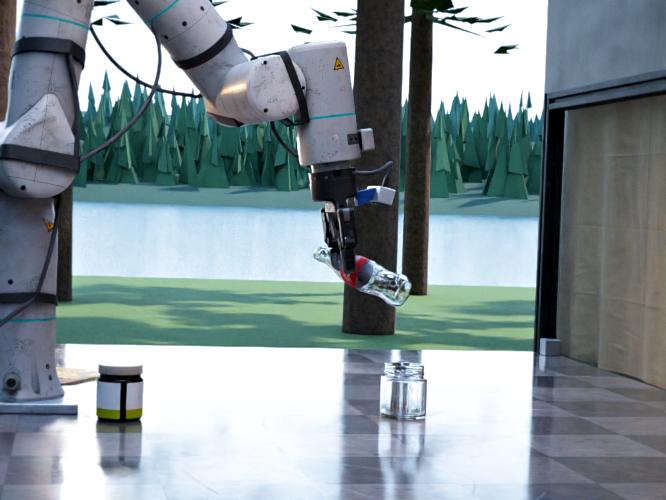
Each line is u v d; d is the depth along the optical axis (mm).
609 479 1750
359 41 13198
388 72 13111
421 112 19032
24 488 1573
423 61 19006
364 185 13142
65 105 2094
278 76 2177
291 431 2029
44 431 1952
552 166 3241
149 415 2129
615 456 1916
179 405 2242
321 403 2321
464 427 2122
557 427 2154
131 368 2056
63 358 2818
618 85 2819
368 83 13121
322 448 1898
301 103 2195
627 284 2904
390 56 13110
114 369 2050
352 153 2234
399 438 2002
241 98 2191
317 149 2220
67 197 15836
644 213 2825
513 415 2263
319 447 1905
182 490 1594
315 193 2249
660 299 2714
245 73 2180
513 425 2159
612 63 6976
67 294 15893
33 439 1886
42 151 2060
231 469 1728
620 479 1752
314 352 3100
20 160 2049
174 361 2836
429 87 19071
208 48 2232
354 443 1947
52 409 2105
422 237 19111
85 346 3053
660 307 2713
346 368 2823
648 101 2820
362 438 1990
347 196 2240
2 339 2125
